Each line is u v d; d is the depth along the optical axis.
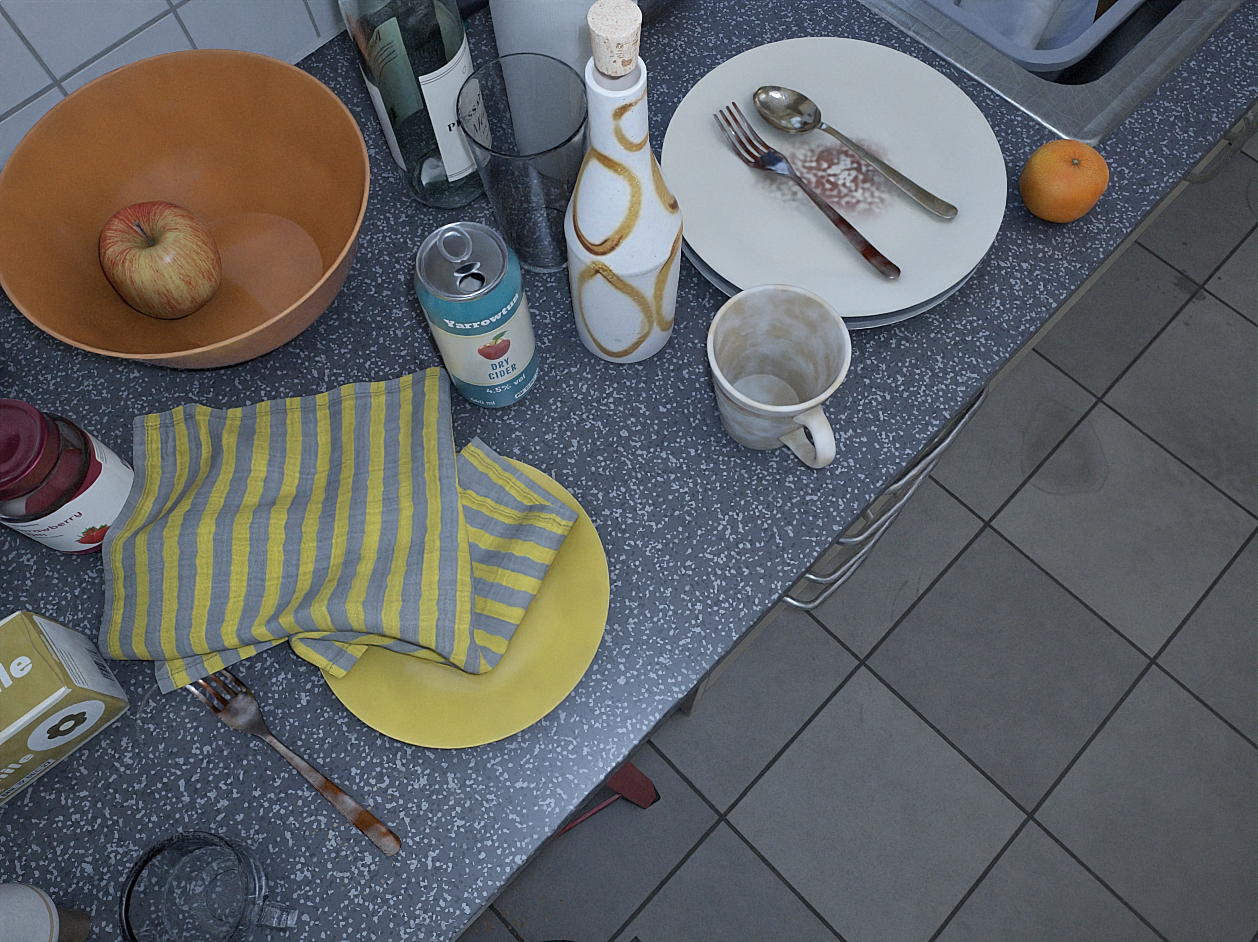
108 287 0.691
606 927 1.391
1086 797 1.455
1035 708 1.505
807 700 1.511
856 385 0.704
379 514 0.636
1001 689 1.516
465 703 0.610
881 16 0.839
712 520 0.666
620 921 1.394
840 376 0.594
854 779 1.466
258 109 0.706
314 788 0.601
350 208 0.696
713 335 0.607
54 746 0.585
